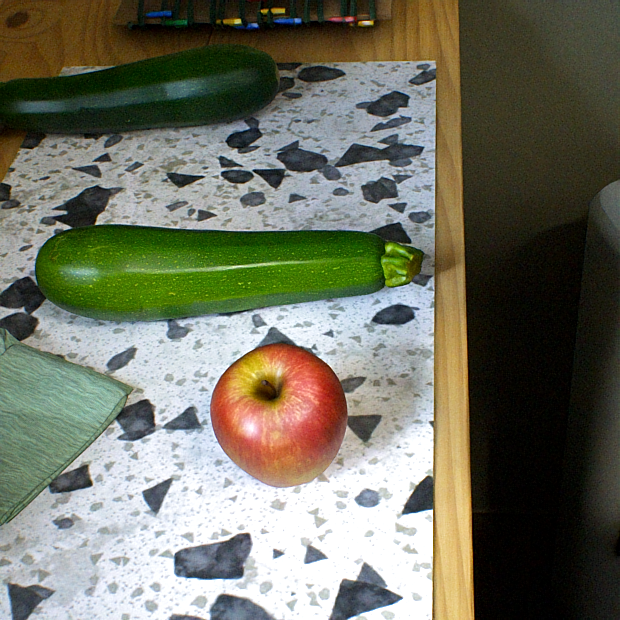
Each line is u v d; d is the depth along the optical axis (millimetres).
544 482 1481
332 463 547
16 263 687
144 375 603
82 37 923
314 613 482
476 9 1098
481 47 1122
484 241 1260
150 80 768
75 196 740
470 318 1327
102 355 617
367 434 561
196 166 760
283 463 501
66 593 497
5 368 594
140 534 520
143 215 719
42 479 543
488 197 1226
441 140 770
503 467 1470
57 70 881
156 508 532
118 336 629
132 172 758
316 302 642
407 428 562
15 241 705
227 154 769
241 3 889
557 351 1347
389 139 772
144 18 894
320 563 502
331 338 617
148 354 616
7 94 771
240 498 533
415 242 680
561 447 1441
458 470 541
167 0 898
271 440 496
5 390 585
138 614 487
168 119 778
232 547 511
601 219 1024
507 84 1144
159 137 791
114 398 575
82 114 771
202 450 559
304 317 632
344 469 544
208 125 800
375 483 536
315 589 491
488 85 1146
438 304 637
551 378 1373
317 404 500
